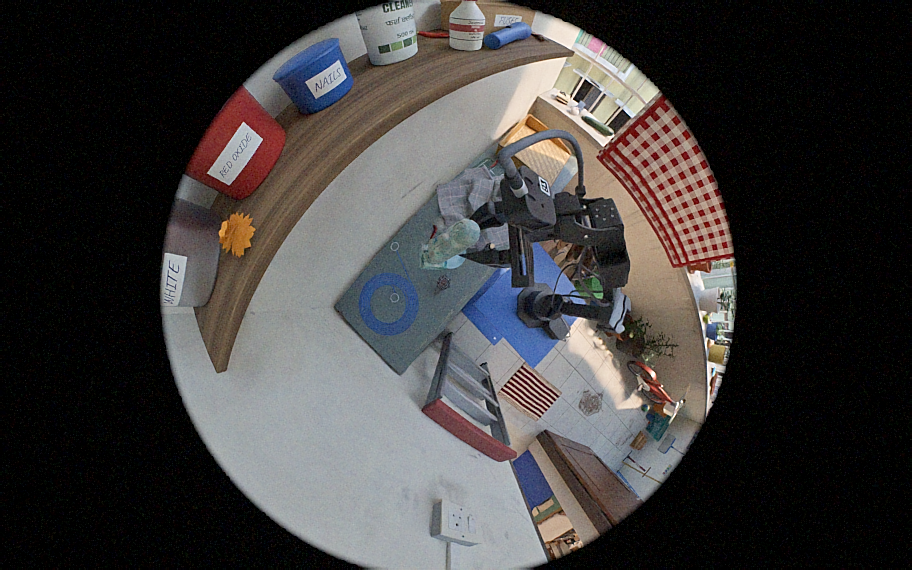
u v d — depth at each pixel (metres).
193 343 0.120
